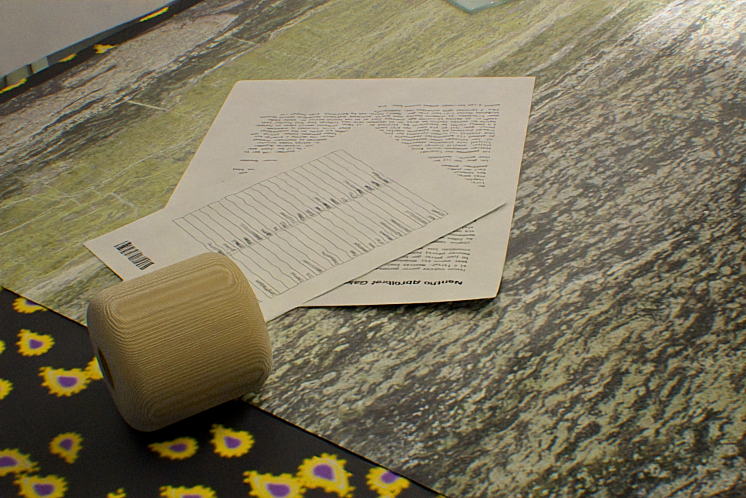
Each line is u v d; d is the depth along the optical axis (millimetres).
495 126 886
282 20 1071
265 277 761
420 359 686
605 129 869
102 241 812
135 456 646
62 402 687
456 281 739
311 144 890
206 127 927
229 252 787
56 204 857
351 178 846
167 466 638
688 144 843
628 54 958
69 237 821
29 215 849
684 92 902
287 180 851
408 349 694
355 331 712
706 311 696
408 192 825
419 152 867
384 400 661
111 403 682
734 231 756
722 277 720
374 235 786
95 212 844
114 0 1087
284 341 710
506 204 803
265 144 896
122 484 630
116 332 619
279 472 627
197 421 664
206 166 879
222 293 634
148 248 799
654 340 680
